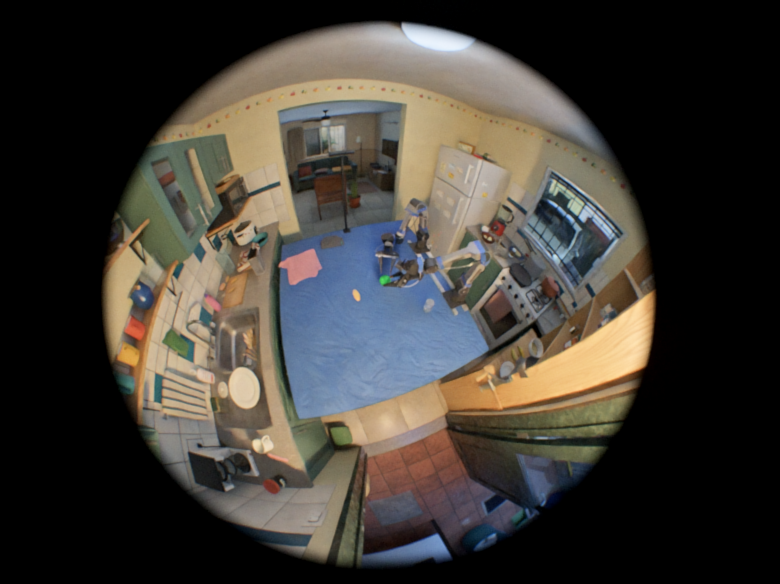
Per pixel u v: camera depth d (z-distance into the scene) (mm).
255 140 744
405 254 1280
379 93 722
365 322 964
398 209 2032
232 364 852
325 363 822
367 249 1295
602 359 159
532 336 948
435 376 800
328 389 746
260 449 446
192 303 667
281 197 1370
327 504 262
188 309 613
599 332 186
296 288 1074
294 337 888
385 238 1061
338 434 1120
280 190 1302
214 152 474
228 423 506
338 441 1079
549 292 1018
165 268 392
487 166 1036
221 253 1131
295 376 765
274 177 1159
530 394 490
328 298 1041
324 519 166
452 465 997
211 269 954
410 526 491
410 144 1299
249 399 626
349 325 950
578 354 267
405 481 924
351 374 799
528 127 567
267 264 1192
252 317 991
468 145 1149
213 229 886
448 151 1235
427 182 1779
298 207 3480
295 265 1166
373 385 773
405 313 1005
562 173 562
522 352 856
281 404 680
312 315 972
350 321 964
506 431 547
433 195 1823
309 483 410
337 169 3987
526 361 616
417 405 1443
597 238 1840
